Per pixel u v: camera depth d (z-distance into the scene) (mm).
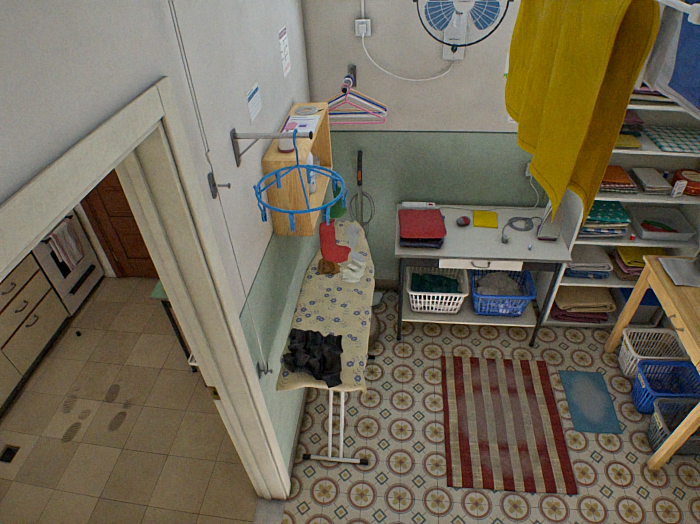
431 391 2744
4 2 535
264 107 1699
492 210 2821
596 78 809
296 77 2188
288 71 2026
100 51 743
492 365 2853
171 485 2363
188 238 1156
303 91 2358
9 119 565
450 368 2858
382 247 3211
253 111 1572
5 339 2706
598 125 938
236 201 1451
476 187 2800
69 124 683
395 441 2504
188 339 1447
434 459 2407
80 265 3416
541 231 2512
